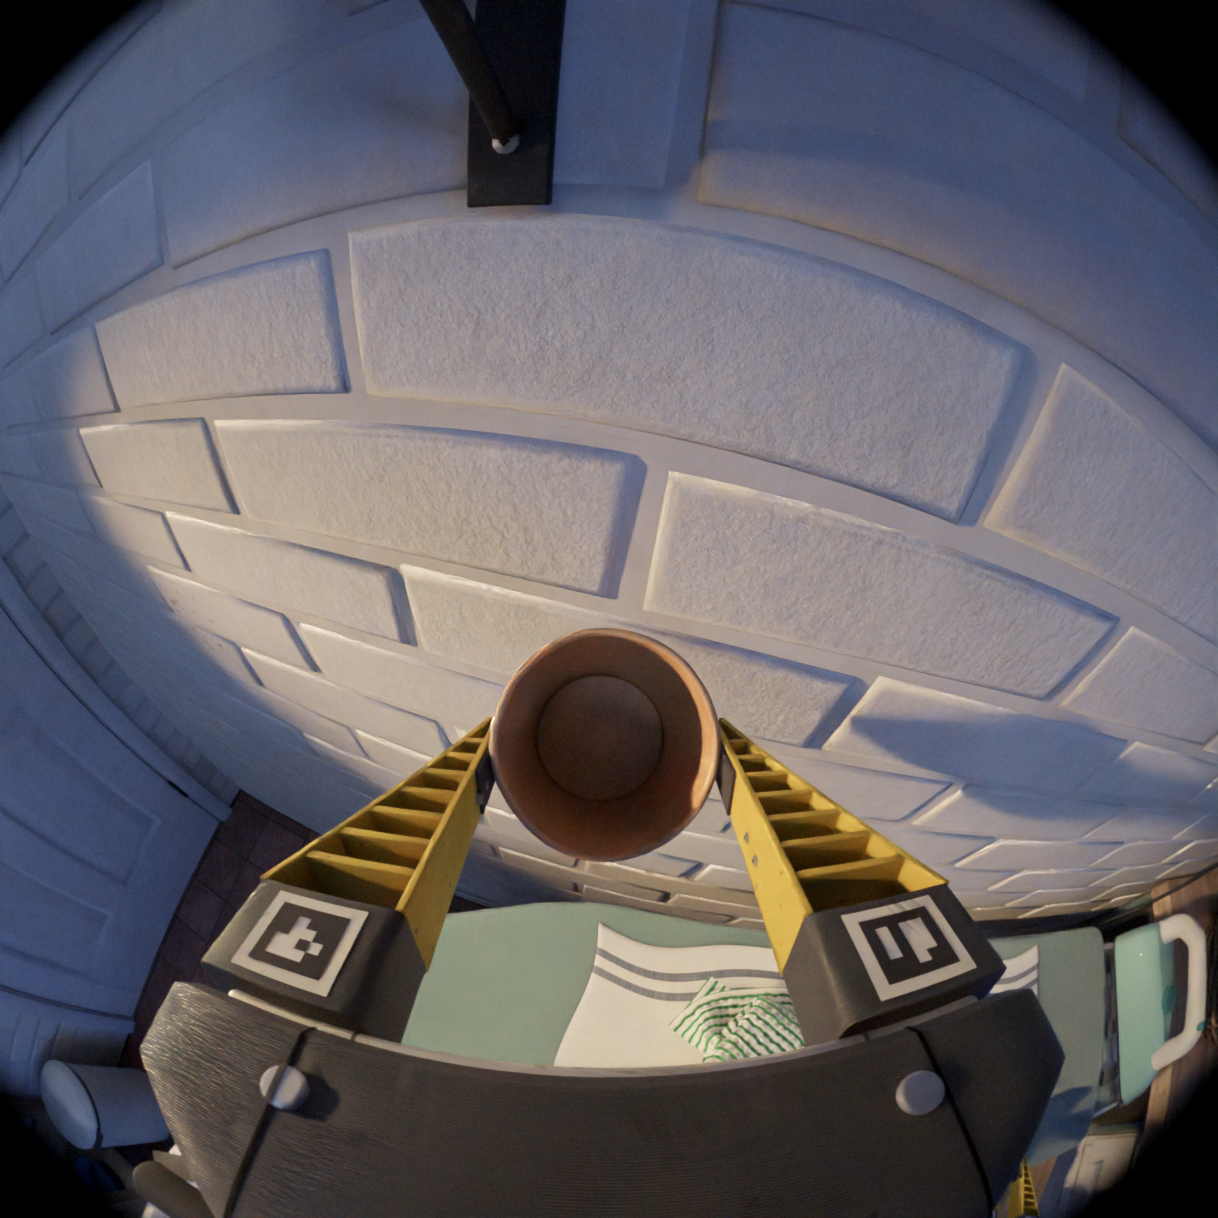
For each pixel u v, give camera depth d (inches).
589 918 14.97
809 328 4.17
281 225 4.23
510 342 5.13
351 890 2.97
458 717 12.30
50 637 21.03
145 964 28.20
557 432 6.02
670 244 3.93
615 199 3.76
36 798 19.08
